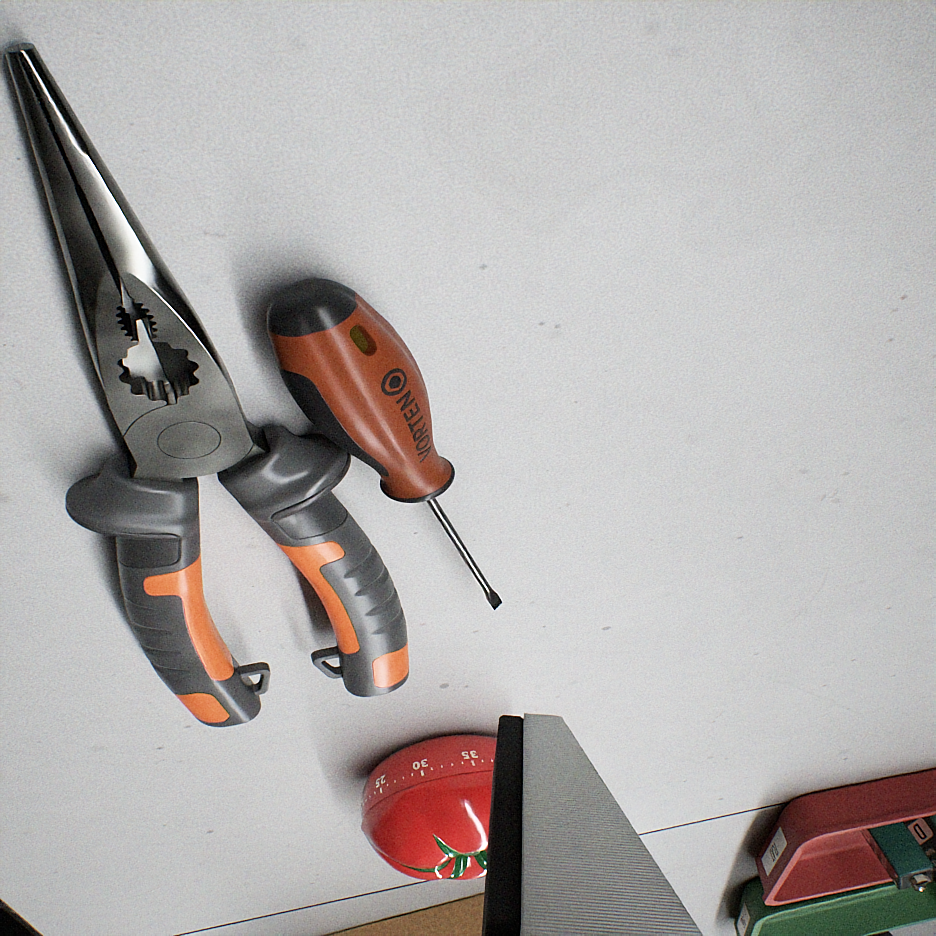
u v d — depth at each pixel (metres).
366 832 0.417
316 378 0.239
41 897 0.469
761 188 0.254
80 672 0.347
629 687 0.433
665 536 0.357
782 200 0.258
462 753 0.411
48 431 0.266
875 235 0.273
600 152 0.237
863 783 0.567
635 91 0.228
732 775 0.526
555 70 0.220
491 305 0.265
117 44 0.198
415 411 0.256
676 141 0.239
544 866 0.075
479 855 0.420
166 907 0.505
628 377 0.294
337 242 0.241
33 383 0.254
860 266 0.281
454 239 0.247
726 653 0.428
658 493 0.338
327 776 0.438
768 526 0.365
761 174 0.251
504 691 0.414
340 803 0.459
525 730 0.097
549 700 0.427
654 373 0.295
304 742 0.412
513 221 0.247
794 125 0.243
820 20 0.224
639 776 0.503
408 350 0.253
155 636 0.304
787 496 0.354
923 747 0.550
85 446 0.272
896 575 0.409
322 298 0.231
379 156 0.227
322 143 0.222
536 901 0.070
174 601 0.293
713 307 0.281
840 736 0.516
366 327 0.237
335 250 0.243
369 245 0.244
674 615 0.397
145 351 0.246
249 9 0.198
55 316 0.241
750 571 0.385
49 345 0.246
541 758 0.092
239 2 0.197
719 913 0.699
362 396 0.244
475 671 0.398
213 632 0.314
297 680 0.377
